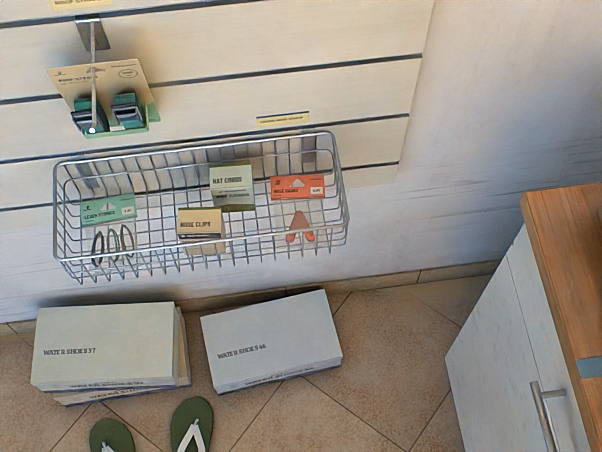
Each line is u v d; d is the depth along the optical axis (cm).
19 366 187.9
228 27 98.8
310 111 118.5
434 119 128.9
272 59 105.9
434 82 119.2
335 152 121.7
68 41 97.1
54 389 172.0
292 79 110.6
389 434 180.7
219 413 182.9
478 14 106.0
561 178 155.4
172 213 146.3
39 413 183.0
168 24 96.8
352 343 190.1
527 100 127.5
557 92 126.5
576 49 116.5
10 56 98.2
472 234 175.1
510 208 165.2
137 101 101.4
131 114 98.1
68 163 121.0
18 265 157.6
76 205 129.6
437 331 191.4
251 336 180.6
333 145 122.3
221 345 179.7
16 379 186.5
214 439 180.3
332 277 187.3
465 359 158.9
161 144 121.4
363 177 139.9
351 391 185.1
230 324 181.9
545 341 111.1
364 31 103.2
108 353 168.7
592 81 125.0
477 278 197.4
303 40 103.1
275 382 185.9
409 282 195.7
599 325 98.2
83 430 181.3
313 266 179.4
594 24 111.5
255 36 101.1
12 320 184.3
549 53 116.4
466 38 110.4
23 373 187.1
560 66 119.9
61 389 172.3
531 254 112.4
